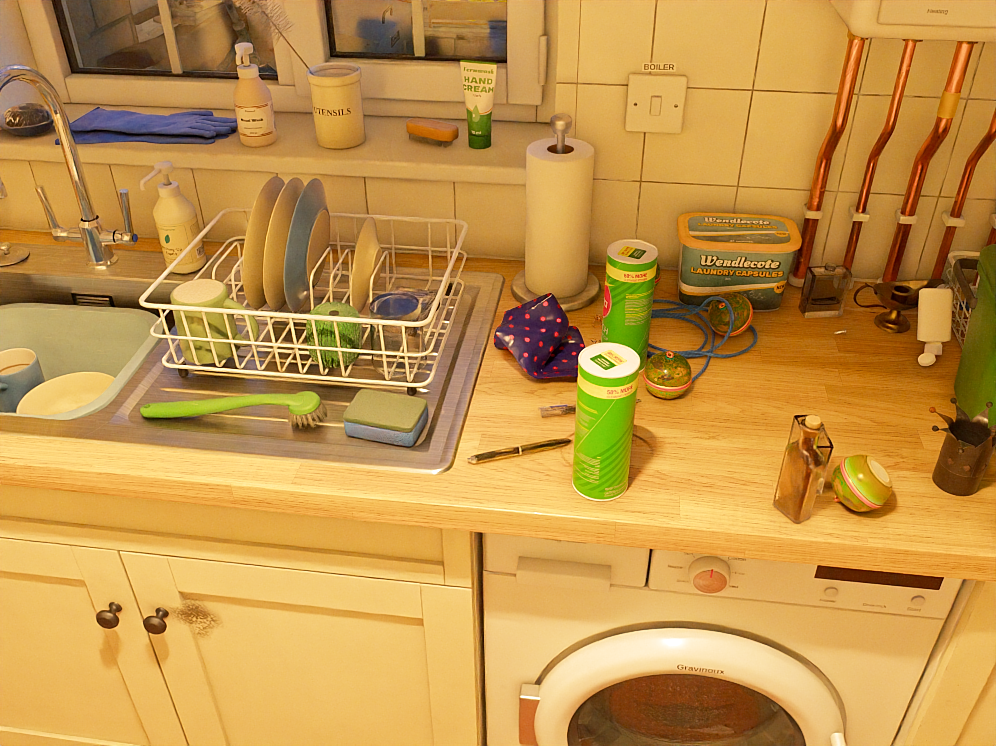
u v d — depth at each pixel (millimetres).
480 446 1121
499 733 1401
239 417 1179
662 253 1487
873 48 1259
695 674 1188
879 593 1107
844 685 1221
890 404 1187
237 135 1556
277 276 1266
